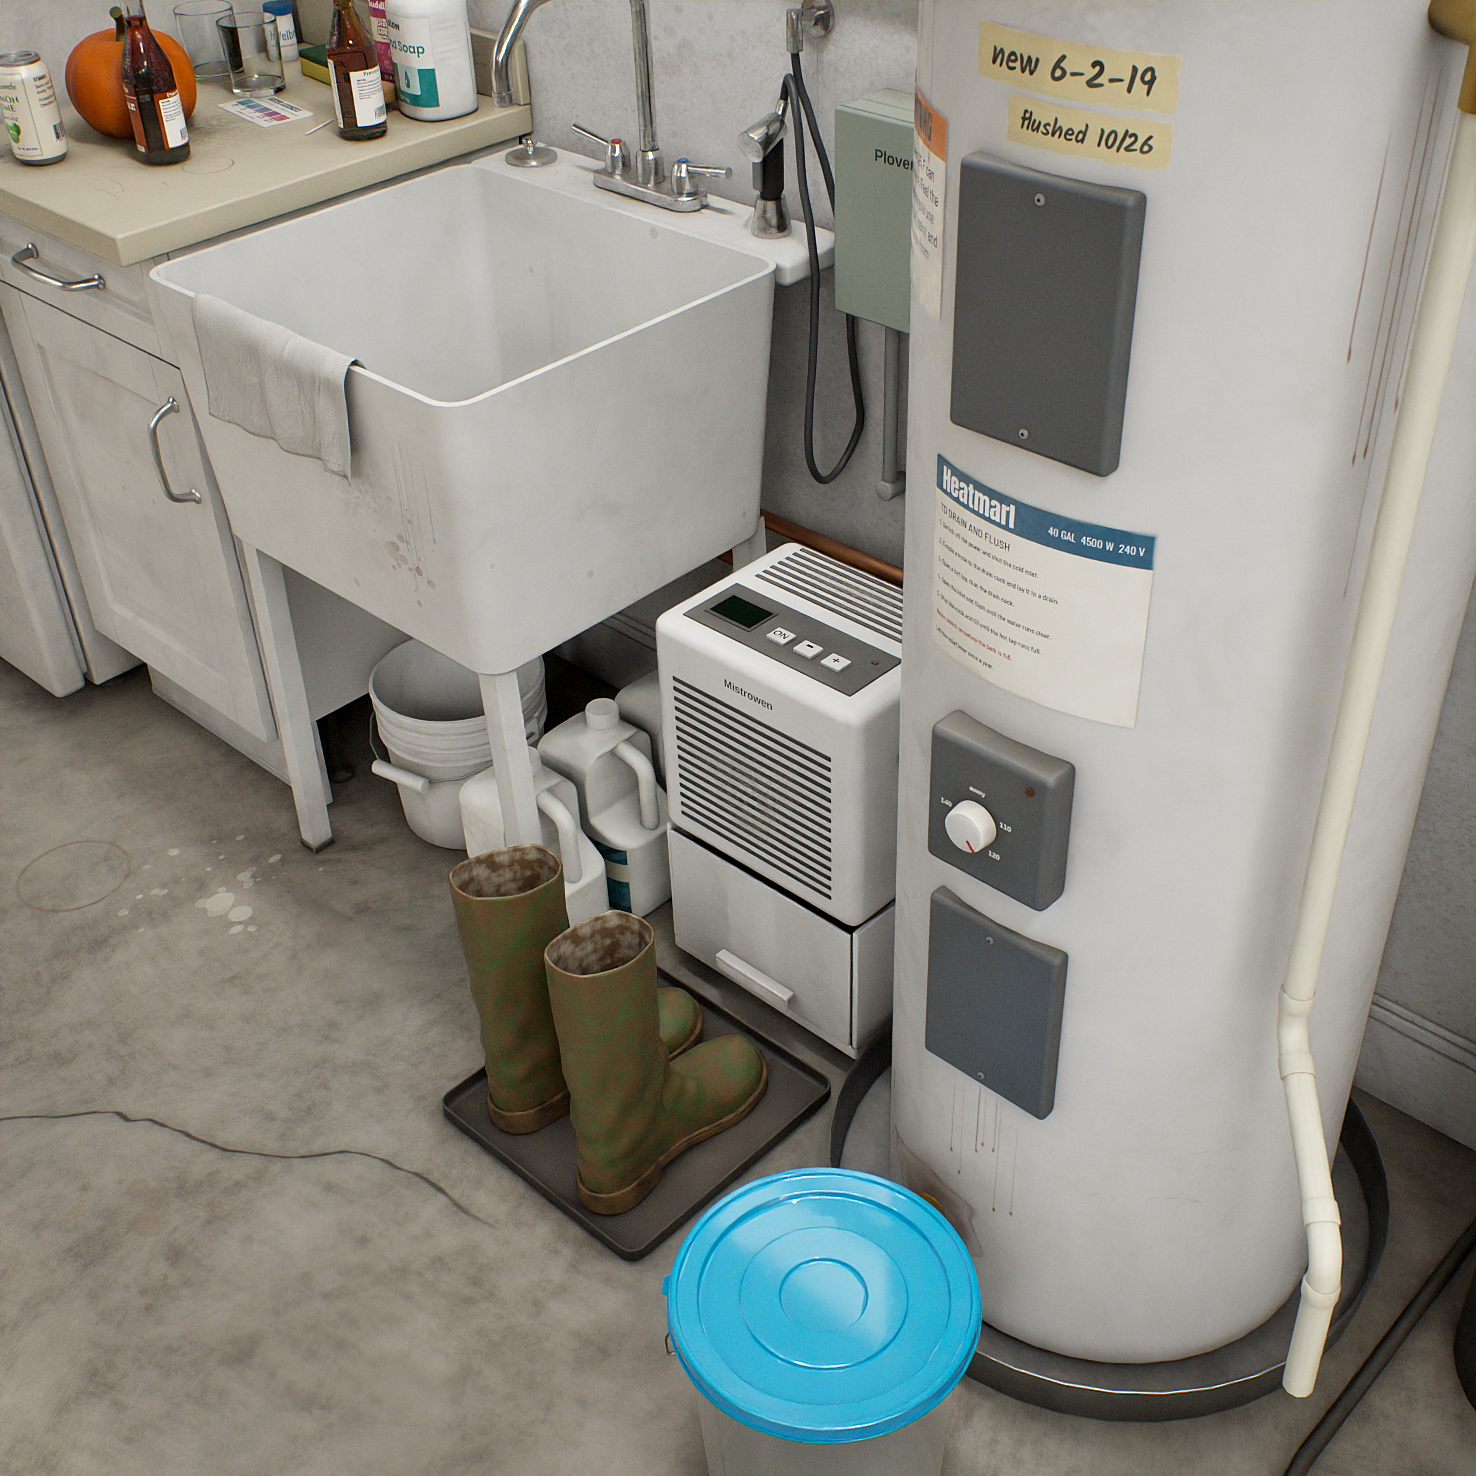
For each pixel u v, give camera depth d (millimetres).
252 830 2615
